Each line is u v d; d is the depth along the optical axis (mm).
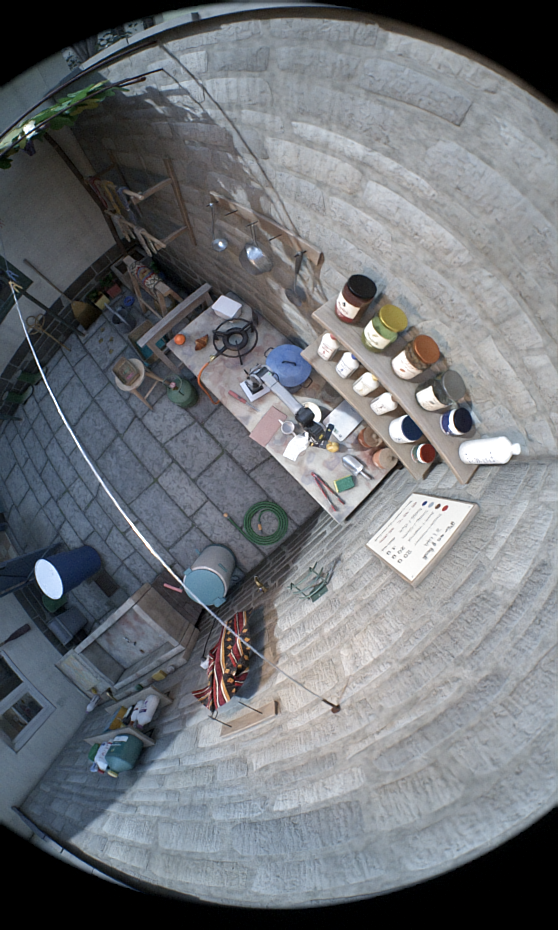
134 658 1746
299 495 2342
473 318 481
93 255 1799
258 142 393
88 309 2204
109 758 452
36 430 2366
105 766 434
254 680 831
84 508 2338
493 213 216
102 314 2417
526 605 310
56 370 2389
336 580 1122
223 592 1712
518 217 176
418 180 276
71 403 2375
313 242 710
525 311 327
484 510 669
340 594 999
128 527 2334
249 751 456
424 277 513
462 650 371
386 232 476
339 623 833
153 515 2333
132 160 695
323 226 611
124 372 1915
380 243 525
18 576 1785
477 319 472
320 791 226
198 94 220
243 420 1559
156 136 471
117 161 740
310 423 1132
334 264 741
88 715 1303
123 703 976
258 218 745
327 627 860
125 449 2358
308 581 1329
